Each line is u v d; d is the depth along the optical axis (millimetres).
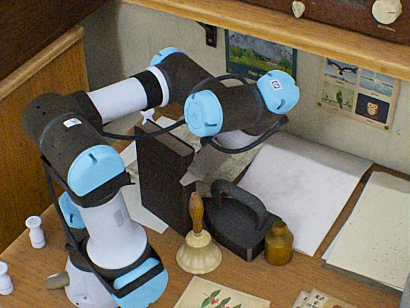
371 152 1564
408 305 978
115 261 1089
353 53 1081
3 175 1460
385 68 1066
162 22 1658
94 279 1261
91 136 976
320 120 1587
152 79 1101
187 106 1070
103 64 1839
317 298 1295
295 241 1395
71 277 1281
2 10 1325
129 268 1100
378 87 1457
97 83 1892
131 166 1553
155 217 1466
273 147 1575
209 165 1241
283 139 1601
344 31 1125
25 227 1580
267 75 1095
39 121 1016
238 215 1411
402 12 1051
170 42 1681
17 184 1510
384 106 1475
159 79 1104
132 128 1679
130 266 1099
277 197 1487
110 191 986
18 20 1372
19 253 1401
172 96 1119
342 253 1353
